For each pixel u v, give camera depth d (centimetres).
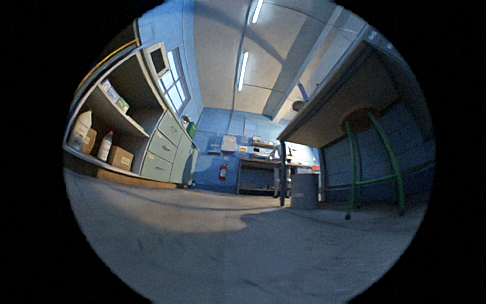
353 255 5.9
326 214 43.1
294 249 15.9
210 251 14.1
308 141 111.9
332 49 84.1
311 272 6.5
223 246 17.3
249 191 263.3
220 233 24.7
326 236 18.9
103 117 24.4
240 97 286.3
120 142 57.3
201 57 147.3
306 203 65.3
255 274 8.3
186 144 146.1
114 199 14.6
